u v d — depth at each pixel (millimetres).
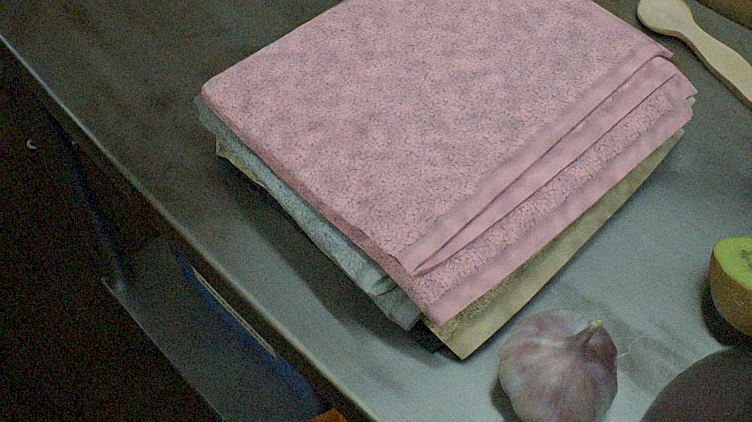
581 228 460
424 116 459
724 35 581
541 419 377
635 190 495
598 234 475
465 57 489
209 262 472
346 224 424
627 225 478
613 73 476
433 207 418
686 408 382
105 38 600
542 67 481
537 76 477
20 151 1653
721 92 545
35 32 608
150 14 616
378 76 481
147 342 1309
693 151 513
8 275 1451
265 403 1081
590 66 480
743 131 522
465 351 417
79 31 607
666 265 458
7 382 1304
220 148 494
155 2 626
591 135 455
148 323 1166
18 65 602
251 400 1084
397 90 473
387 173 434
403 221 413
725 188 492
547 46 493
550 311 409
